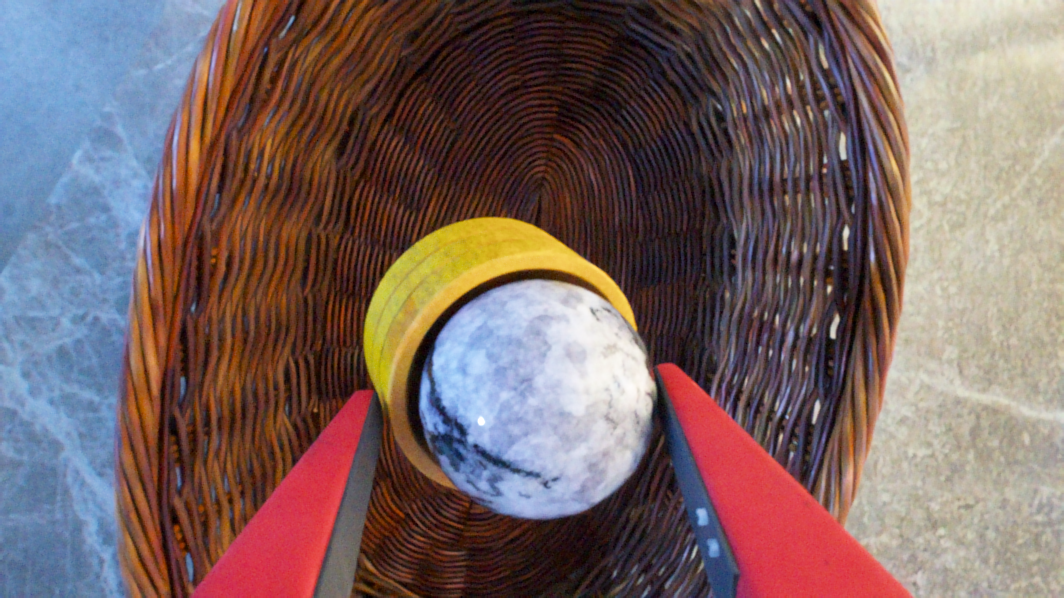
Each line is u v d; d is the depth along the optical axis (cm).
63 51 112.0
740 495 12.3
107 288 34.9
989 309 37.5
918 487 38.8
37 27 111.3
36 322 35.0
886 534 39.1
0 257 116.1
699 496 12.7
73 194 34.2
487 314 14.8
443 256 16.7
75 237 34.5
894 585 10.4
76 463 36.1
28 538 36.6
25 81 112.4
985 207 36.7
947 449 38.5
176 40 33.4
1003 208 36.7
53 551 36.8
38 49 111.8
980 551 39.5
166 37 33.4
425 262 16.9
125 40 112.3
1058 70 35.8
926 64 35.4
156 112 33.9
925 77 35.5
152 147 34.1
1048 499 39.3
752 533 11.5
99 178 34.2
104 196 34.3
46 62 112.1
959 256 37.0
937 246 36.8
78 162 34.0
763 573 10.7
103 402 35.8
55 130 113.7
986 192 36.5
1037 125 36.2
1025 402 38.4
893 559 39.3
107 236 34.6
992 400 38.2
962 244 36.9
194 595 11.1
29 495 36.3
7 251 116.0
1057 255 37.2
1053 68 35.8
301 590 11.0
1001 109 36.0
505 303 14.9
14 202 115.0
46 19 111.2
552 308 14.6
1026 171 36.5
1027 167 36.5
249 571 11.4
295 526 12.3
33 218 115.5
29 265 34.6
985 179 36.4
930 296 37.2
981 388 38.1
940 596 39.8
